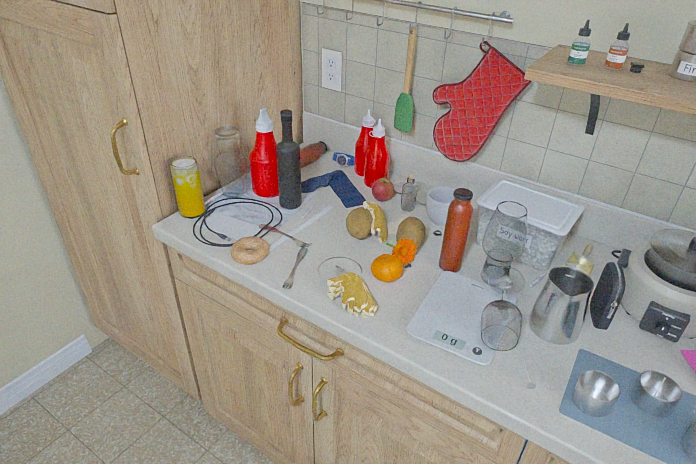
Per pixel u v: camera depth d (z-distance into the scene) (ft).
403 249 3.754
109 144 4.062
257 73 4.579
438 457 3.529
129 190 4.263
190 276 4.343
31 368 6.171
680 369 3.053
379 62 4.510
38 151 4.918
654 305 3.151
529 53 3.749
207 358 4.971
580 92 3.675
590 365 3.049
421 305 3.357
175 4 3.636
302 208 4.392
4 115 4.929
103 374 6.506
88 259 5.532
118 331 6.126
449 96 4.063
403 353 3.091
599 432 2.686
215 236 4.019
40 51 3.989
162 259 4.488
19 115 4.774
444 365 3.024
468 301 3.403
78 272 5.903
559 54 3.402
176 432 5.868
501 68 3.723
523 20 3.696
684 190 3.589
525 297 3.540
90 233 5.155
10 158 5.115
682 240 3.243
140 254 4.709
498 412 2.799
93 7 3.315
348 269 3.732
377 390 3.536
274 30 4.567
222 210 4.321
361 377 3.573
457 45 4.031
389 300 3.473
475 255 3.918
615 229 3.969
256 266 3.729
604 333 3.279
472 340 3.116
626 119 3.586
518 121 4.040
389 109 4.685
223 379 4.980
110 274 5.372
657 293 3.146
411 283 3.625
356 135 5.008
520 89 3.742
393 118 4.707
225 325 4.450
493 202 3.787
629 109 3.545
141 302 5.248
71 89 3.993
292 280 3.589
